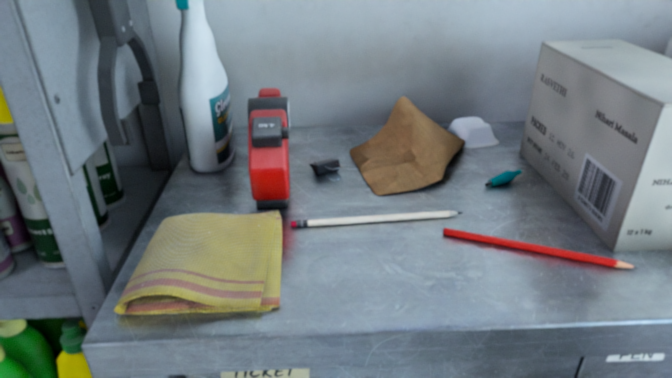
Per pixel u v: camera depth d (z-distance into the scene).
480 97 0.769
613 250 0.478
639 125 0.435
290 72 0.733
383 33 0.712
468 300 0.419
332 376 0.456
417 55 0.730
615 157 0.470
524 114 0.787
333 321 0.398
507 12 0.707
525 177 0.615
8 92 0.408
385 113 0.774
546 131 0.601
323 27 0.703
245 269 0.447
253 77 0.734
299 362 0.400
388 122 0.666
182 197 0.576
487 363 0.458
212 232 0.491
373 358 0.402
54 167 0.444
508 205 0.556
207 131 0.599
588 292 0.428
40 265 0.562
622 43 0.590
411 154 0.616
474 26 0.714
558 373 0.470
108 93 0.458
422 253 0.478
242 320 0.400
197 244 0.467
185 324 0.397
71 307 0.530
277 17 0.693
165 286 0.403
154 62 0.693
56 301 0.524
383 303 0.416
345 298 0.422
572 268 0.457
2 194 0.551
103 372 0.394
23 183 0.501
